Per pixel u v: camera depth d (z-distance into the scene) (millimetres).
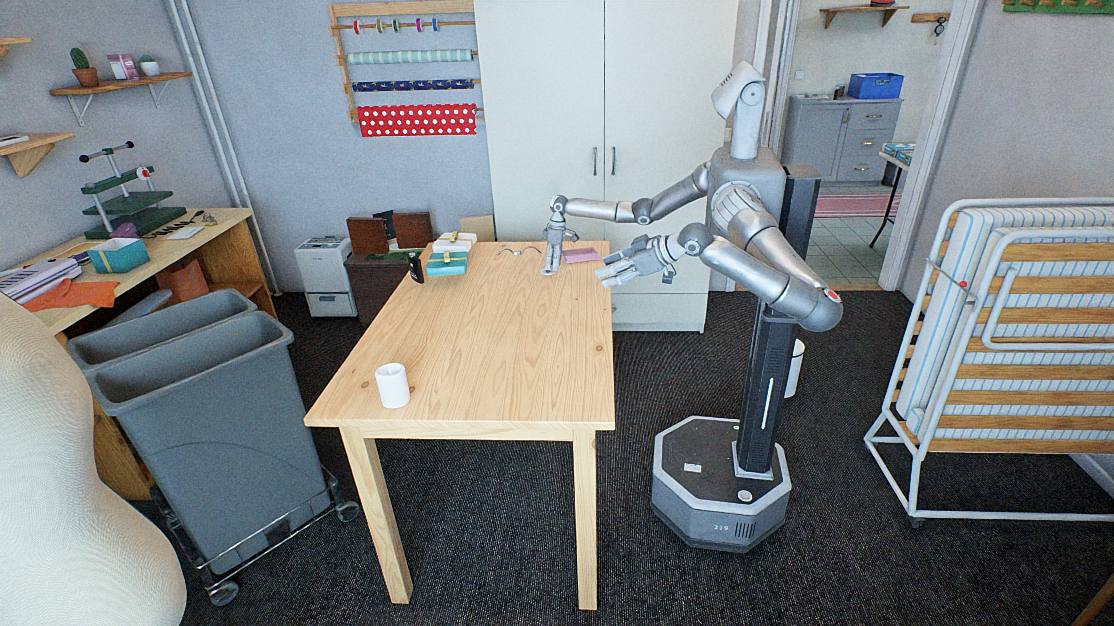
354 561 2048
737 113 1483
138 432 1543
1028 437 1937
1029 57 2618
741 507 1889
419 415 1426
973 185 3013
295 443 1916
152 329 1943
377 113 3265
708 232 1176
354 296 3420
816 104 5392
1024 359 1785
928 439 1941
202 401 1634
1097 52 2259
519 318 1849
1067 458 2383
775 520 2005
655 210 1935
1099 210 1748
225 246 3005
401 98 3326
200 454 1689
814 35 5459
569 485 2337
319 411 1453
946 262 1877
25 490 686
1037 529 2077
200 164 3422
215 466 1735
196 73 3280
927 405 2104
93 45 2702
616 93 2702
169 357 1754
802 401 2771
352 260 3335
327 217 3727
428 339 1750
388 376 1405
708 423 2262
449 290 2047
